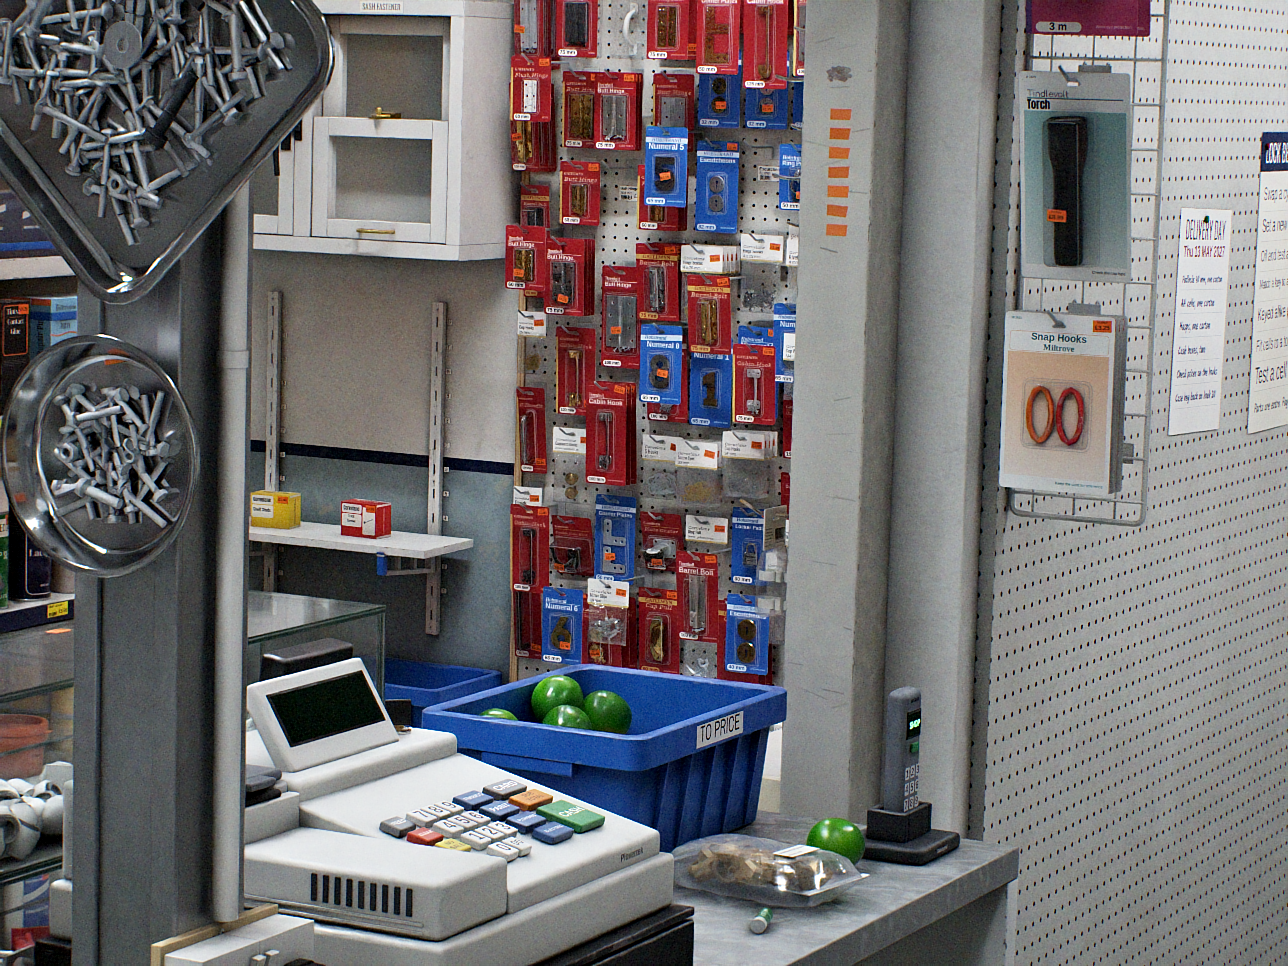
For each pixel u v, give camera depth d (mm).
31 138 2433
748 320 6428
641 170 6408
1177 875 4553
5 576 5081
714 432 6485
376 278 6838
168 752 2445
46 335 5113
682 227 6411
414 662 6855
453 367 6772
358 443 6896
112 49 2371
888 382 3821
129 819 2475
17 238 5103
